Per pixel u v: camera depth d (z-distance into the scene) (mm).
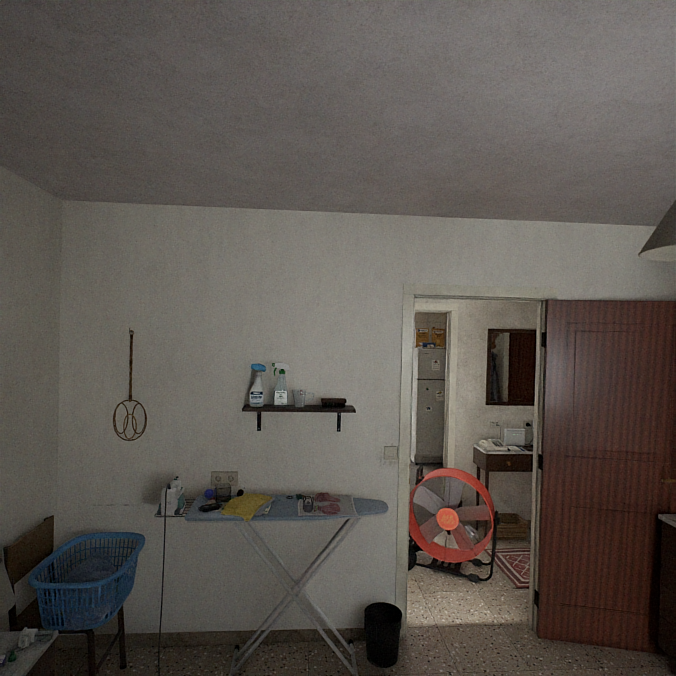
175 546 2729
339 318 2788
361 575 2815
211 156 1937
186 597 2737
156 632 2727
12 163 2077
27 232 2332
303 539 2786
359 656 2669
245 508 2415
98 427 2688
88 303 2676
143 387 2705
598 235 2905
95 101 1491
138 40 1170
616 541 2780
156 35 1149
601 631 2792
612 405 2780
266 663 2595
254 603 2768
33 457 2430
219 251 2729
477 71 1271
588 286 2904
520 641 2835
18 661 1778
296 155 1904
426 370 6559
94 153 1935
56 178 2272
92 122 1643
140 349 2701
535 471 2933
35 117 1615
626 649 2769
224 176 2183
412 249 2817
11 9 1067
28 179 2298
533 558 2936
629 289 2924
